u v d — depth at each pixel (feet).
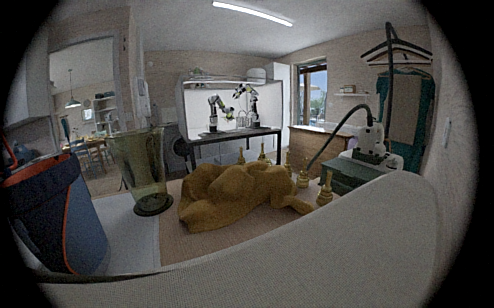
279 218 0.841
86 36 2.798
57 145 3.365
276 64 9.717
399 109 2.416
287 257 0.234
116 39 3.389
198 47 8.362
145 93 5.747
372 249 0.207
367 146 1.295
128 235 0.684
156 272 0.203
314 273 0.195
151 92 8.398
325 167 6.205
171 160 8.462
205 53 9.142
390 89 1.628
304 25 5.658
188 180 1.049
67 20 2.144
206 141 5.320
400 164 1.278
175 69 8.635
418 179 0.397
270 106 7.225
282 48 9.022
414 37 2.970
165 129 7.826
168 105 9.143
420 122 2.168
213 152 9.491
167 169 9.212
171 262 0.567
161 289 0.175
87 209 0.428
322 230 0.283
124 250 0.583
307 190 1.106
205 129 7.513
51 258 0.226
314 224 0.304
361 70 5.911
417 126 2.245
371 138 1.240
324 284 0.172
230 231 0.765
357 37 5.394
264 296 0.171
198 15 4.831
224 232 0.759
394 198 0.332
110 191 6.435
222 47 8.770
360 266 0.183
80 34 2.660
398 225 0.238
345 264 0.196
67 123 10.827
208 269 0.219
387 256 0.181
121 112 4.259
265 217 0.859
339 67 6.977
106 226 0.723
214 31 6.466
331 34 6.091
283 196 0.985
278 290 0.177
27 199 0.181
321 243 0.251
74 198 0.362
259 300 0.165
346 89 6.657
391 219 0.262
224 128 7.447
